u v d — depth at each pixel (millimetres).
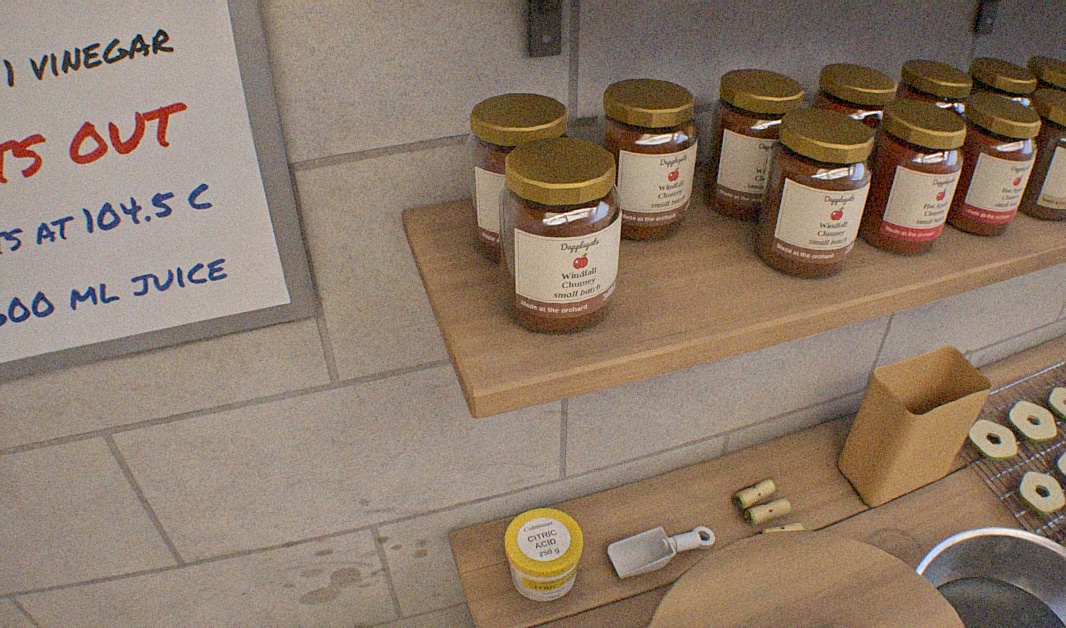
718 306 483
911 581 445
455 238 548
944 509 854
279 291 575
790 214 481
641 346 451
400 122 544
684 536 819
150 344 562
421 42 512
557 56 552
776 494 889
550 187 399
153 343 562
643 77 586
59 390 574
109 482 651
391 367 681
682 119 493
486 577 802
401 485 783
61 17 399
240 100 476
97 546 695
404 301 642
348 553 826
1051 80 614
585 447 844
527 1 518
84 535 680
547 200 404
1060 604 656
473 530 853
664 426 869
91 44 416
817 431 972
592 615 762
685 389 840
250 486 713
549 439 814
